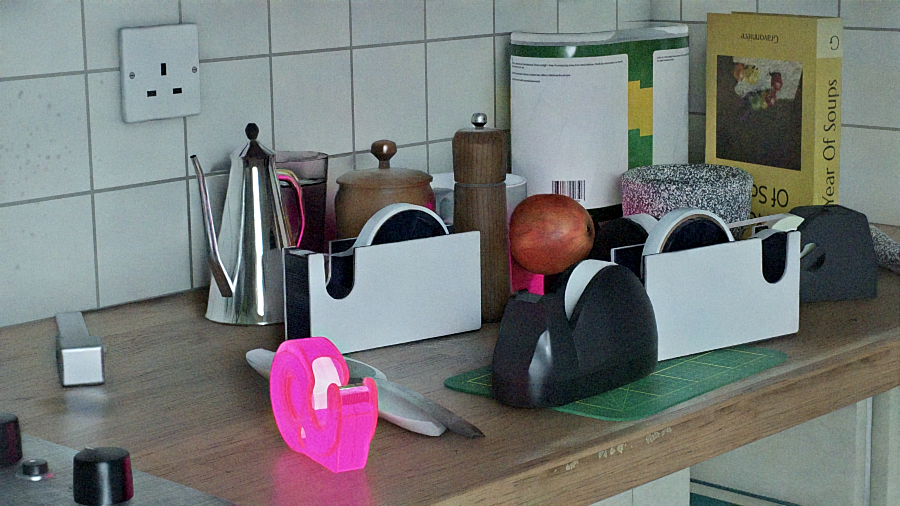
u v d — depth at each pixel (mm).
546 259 1553
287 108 1790
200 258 1732
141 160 1669
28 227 1589
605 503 1288
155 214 1687
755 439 1346
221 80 1726
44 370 1433
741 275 1451
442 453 1197
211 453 1206
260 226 1575
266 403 1326
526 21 2031
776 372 1389
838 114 1821
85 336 1408
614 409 1285
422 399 1252
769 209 1880
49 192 1600
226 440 1235
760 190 1888
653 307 1401
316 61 1810
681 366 1402
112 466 1079
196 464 1182
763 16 1855
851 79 2013
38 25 1572
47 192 1599
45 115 1588
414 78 1913
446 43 1942
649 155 1946
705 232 1449
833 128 1817
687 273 1416
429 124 1938
